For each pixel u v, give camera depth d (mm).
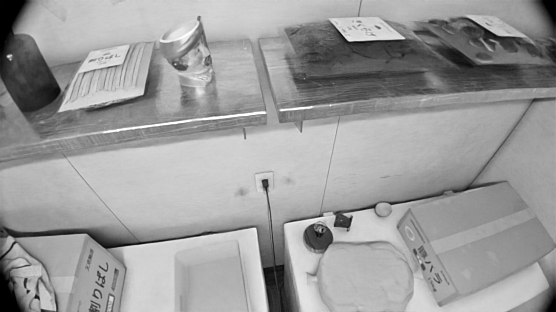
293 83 491
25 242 752
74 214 999
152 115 427
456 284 815
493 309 885
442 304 884
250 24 609
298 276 1001
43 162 778
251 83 491
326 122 886
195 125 426
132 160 850
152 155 851
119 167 862
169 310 908
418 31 681
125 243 1229
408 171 1207
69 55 566
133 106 445
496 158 1244
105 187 919
